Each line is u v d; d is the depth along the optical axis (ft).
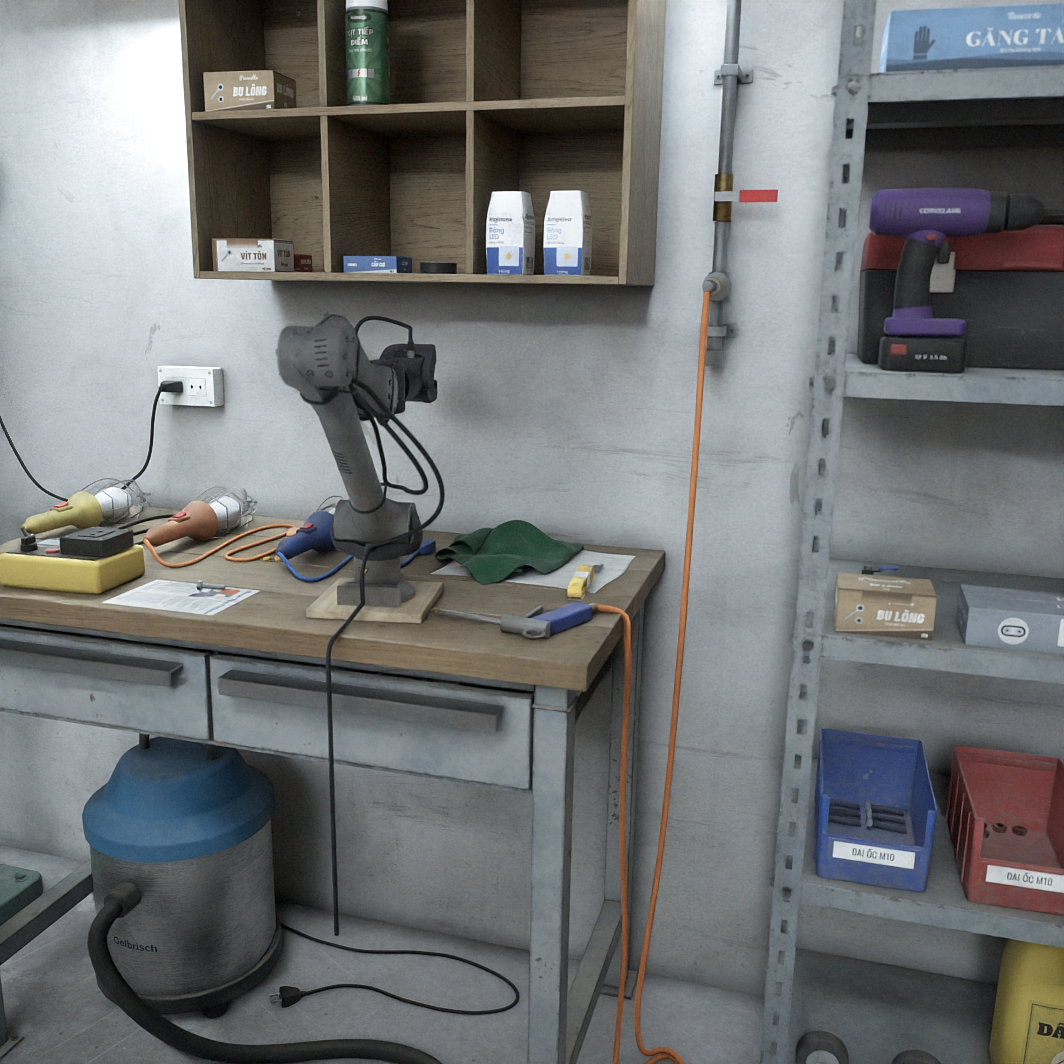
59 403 6.920
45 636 4.973
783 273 5.435
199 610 4.697
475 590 5.082
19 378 6.969
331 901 7.168
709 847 6.264
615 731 6.037
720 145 5.229
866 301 4.507
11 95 6.520
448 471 6.221
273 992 6.350
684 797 6.240
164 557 5.603
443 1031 6.040
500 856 6.699
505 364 5.976
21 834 7.872
